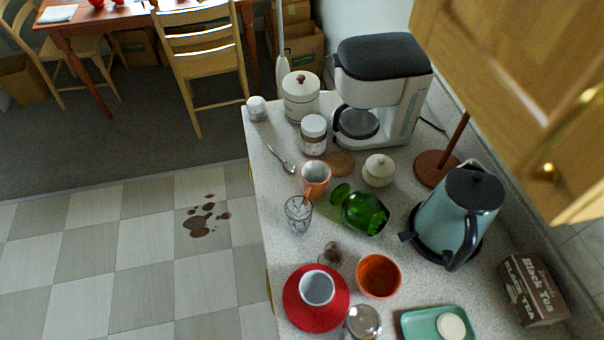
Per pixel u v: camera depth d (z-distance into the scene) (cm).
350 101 90.8
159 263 182.0
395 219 92.2
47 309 170.0
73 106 255.0
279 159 105.3
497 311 78.0
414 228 87.1
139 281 176.7
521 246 84.8
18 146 233.5
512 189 85.0
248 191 206.6
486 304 78.9
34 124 245.3
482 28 42.2
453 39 47.3
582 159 31.7
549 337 74.6
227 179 212.2
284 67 193.6
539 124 35.9
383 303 79.8
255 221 194.7
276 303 80.5
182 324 163.9
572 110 27.1
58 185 213.5
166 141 231.9
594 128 30.0
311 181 99.1
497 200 69.6
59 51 220.5
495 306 78.6
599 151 30.0
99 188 211.2
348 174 101.3
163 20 164.0
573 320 73.4
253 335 160.2
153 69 277.5
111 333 162.6
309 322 76.3
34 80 246.6
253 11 290.9
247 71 272.3
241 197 204.3
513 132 39.5
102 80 271.4
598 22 28.6
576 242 70.7
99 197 207.4
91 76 274.8
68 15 186.7
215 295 171.4
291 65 242.9
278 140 109.8
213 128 237.6
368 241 88.8
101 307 169.7
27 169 221.7
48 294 174.2
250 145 108.9
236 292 171.9
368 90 86.2
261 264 179.9
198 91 260.3
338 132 106.9
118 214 200.1
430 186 96.9
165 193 207.6
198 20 166.8
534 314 71.5
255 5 287.1
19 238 193.1
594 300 69.1
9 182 216.0
